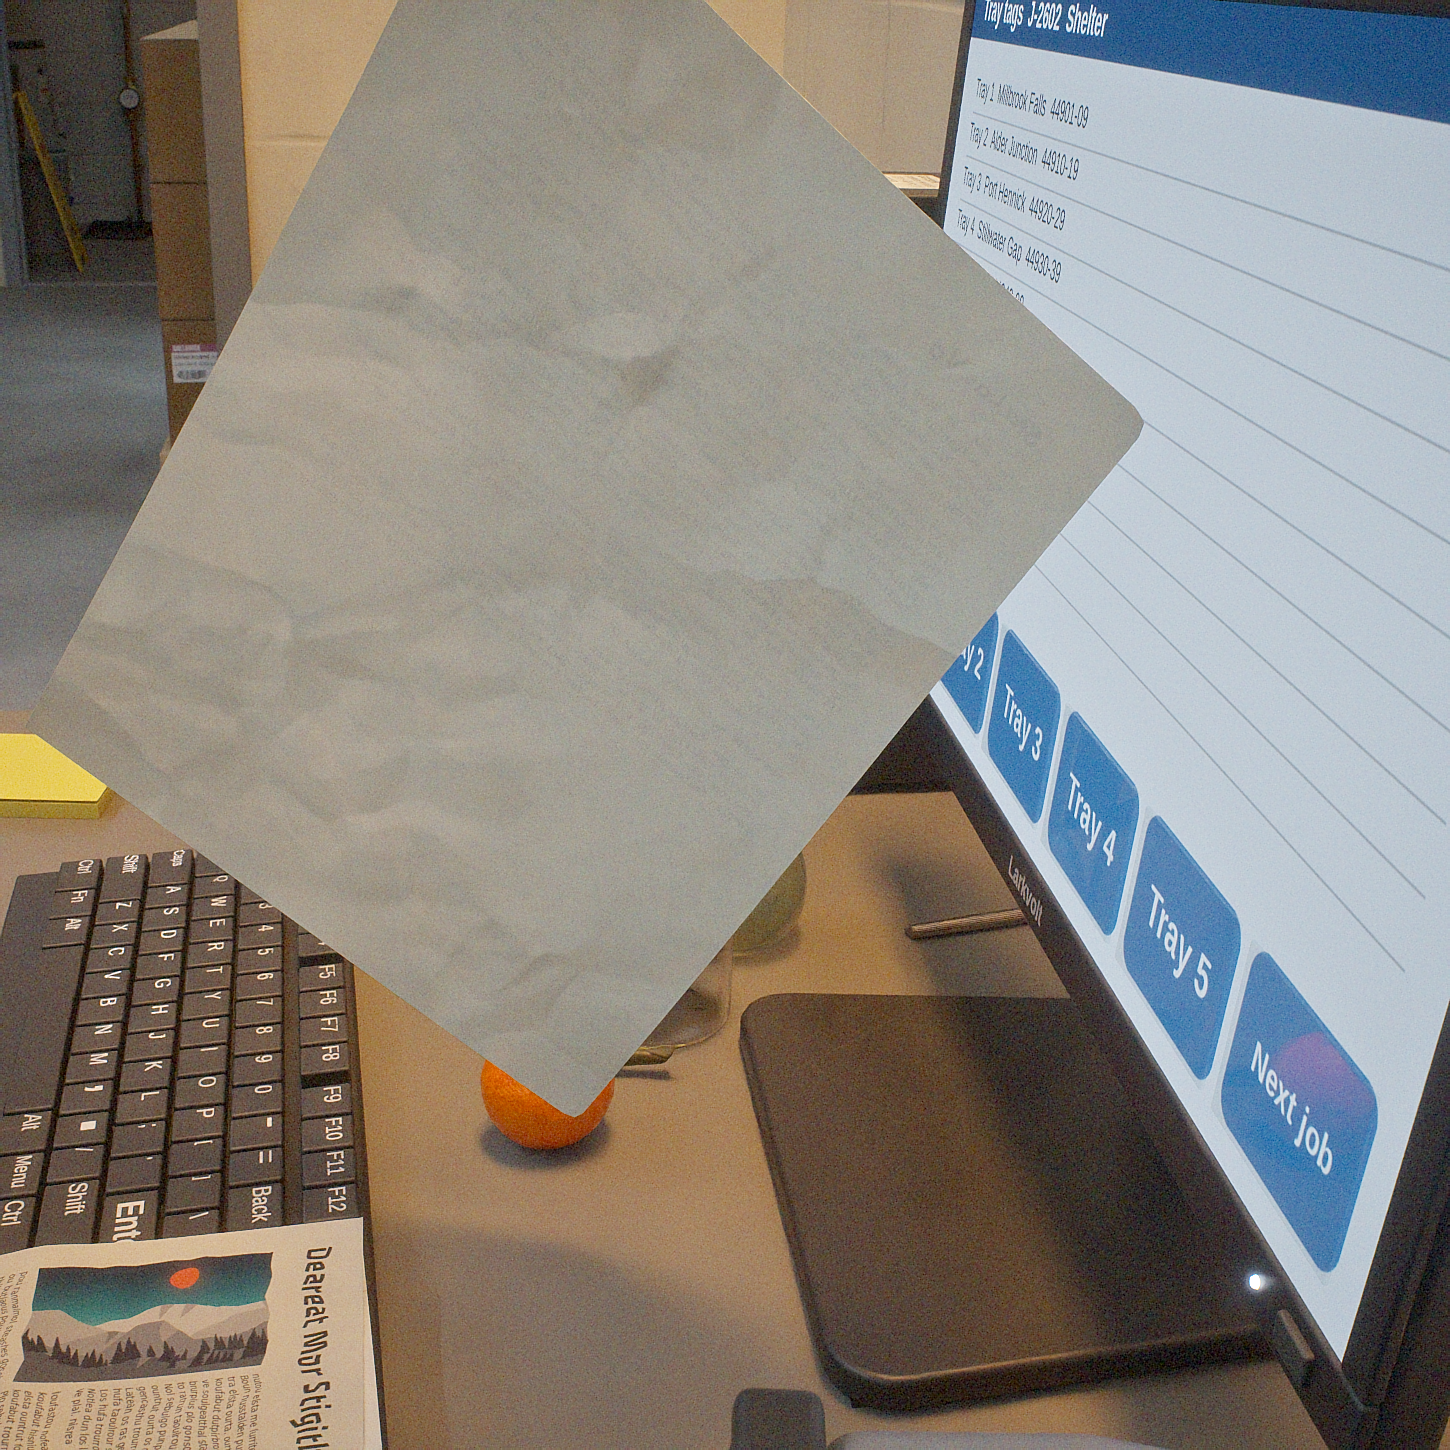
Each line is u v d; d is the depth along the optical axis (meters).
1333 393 0.404
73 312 5.938
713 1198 0.618
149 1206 0.570
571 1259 0.587
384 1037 0.702
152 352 5.399
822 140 0.421
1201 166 0.481
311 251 0.489
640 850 0.530
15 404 4.753
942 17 1.718
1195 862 0.465
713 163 0.440
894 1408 0.526
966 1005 0.712
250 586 0.533
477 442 0.498
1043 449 0.419
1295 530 0.419
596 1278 0.579
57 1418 0.483
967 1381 0.527
